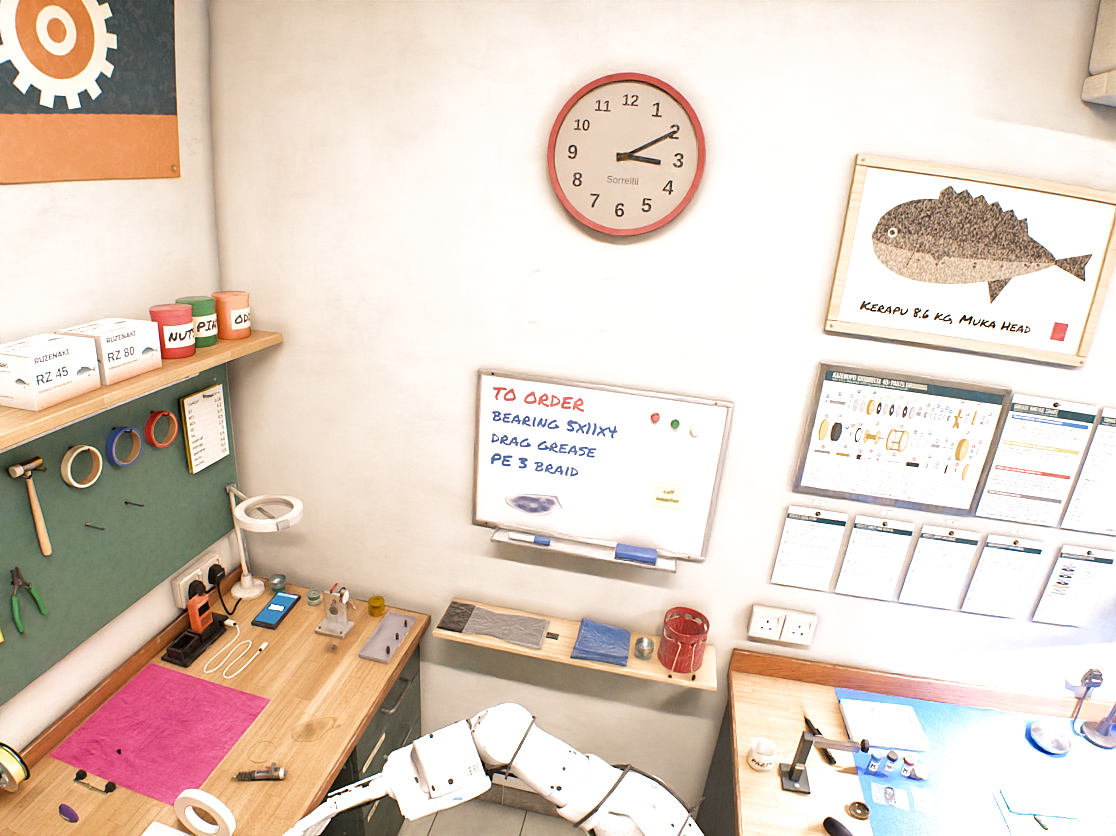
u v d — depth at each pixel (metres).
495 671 1.931
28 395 1.006
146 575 1.512
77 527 1.287
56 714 1.289
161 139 1.384
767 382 1.480
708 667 1.658
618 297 1.485
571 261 1.479
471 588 1.843
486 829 2.030
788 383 1.470
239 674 1.561
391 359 1.654
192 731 1.370
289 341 1.698
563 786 0.815
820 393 1.448
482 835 2.007
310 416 1.762
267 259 1.632
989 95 1.188
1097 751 1.461
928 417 1.413
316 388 1.729
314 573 1.949
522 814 2.096
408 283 1.577
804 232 1.356
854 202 1.296
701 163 1.318
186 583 1.658
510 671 1.919
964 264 1.295
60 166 1.140
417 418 1.696
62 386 1.061
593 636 1.725
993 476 1.428
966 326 1.334
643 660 1.668
